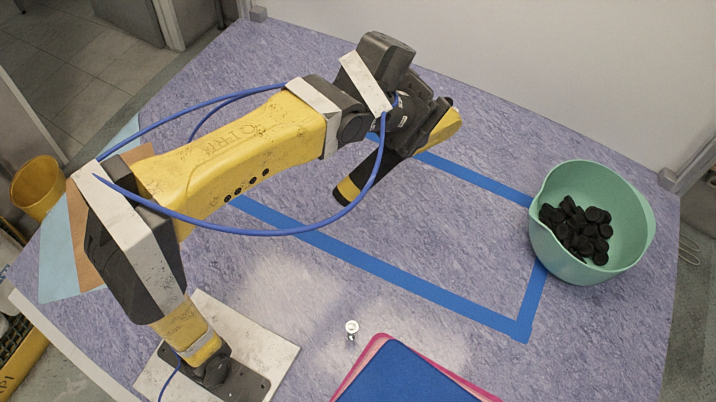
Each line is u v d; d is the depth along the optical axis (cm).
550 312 75.3
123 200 29.9
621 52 76.6
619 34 73.8
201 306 72.6
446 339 72.6
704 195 168.2
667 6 63.3
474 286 77.9
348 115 43.8
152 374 65.5
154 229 29.1
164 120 35.4
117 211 29.3
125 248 27.8
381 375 68.3
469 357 70.9
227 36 114.3
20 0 288.1
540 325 74.0
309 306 75.2
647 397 65.5
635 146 92.3
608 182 79.0
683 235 181.8
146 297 33.0
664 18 65.4
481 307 75.8
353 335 69.2
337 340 72.1
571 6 75.3
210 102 38.1
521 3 81.0
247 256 79.8
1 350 138.9
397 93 55.0
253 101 100.7
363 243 82.0
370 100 46.0
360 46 46.0
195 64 107.9
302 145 41.5
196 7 230.1
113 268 33.1
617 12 70.4
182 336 46.6
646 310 75.0
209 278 77.1
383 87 47.7
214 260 79.1
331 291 76.8
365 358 69.8
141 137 94.4
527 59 91.3
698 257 175.9
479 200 87.9
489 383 68.4
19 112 153.8
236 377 65.5
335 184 88.8
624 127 90.3
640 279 78.7
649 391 66.1
